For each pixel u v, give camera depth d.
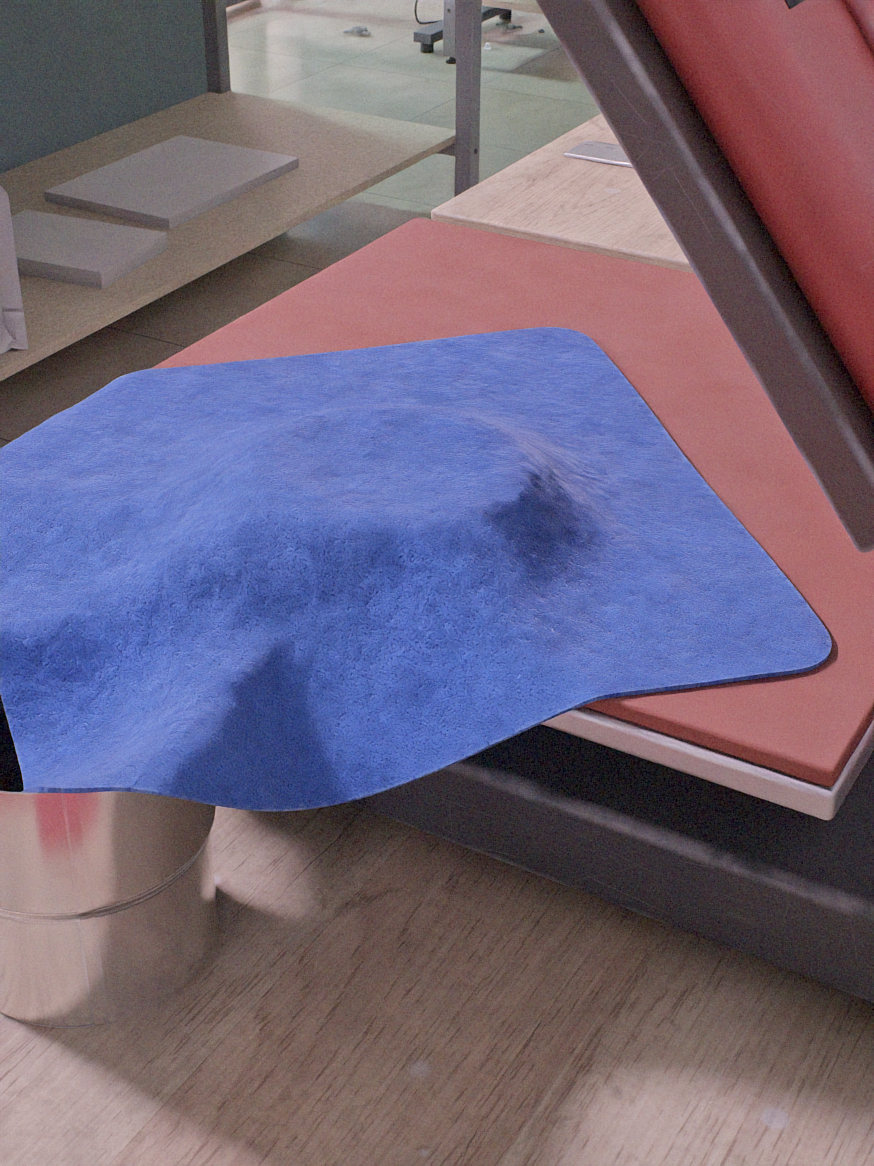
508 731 0.570
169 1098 0.570
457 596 0.595
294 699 0.599
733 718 0.554
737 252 0.465
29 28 3.372
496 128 4.239
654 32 0.461
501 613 0.591
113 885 0.565
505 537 0.614
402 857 0.676
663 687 0.566
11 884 0.560
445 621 0.592
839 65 0.468
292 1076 0.579
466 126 3.559
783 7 0.454
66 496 0.675
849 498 0.482
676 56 0.458
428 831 0.665
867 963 0.582
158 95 3.774
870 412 0.485
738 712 0.557
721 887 0.600
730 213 0.464
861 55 0.481
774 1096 0.573
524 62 4.782
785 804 0.544
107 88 3.621
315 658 0.607
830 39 0.469
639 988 0.615
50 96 3.476
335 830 0.690
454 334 0.822
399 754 0.590
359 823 0.694
